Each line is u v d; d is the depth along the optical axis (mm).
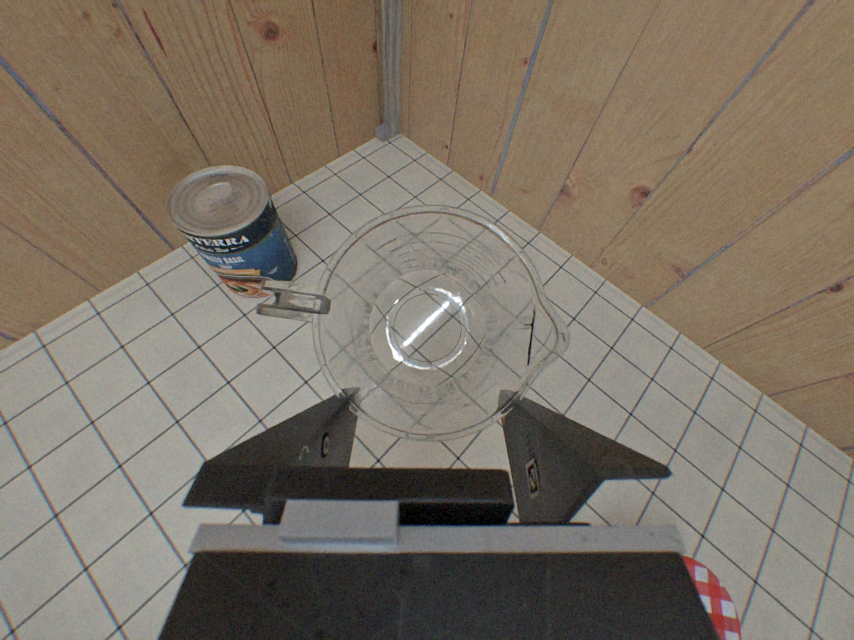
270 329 375
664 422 368
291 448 87
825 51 212
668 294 400
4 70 228
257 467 77
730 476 348
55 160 278
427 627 58
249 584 61
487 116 418
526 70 350
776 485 347
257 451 85
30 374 330
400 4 398
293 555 65
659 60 273
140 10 258
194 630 56
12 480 289
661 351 408
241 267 337
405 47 436
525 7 314
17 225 286
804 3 206
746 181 283
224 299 387
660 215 350
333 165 501
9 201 273
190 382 342
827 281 287
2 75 229
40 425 311
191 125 337
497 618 59
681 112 284
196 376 345
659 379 391
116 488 294
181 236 405
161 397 332
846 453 368
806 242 280
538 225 472
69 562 268
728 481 345
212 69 319
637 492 333
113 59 265
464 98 424
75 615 254
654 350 408
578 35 300
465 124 448
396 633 57
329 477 72
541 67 338
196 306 380
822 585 309
